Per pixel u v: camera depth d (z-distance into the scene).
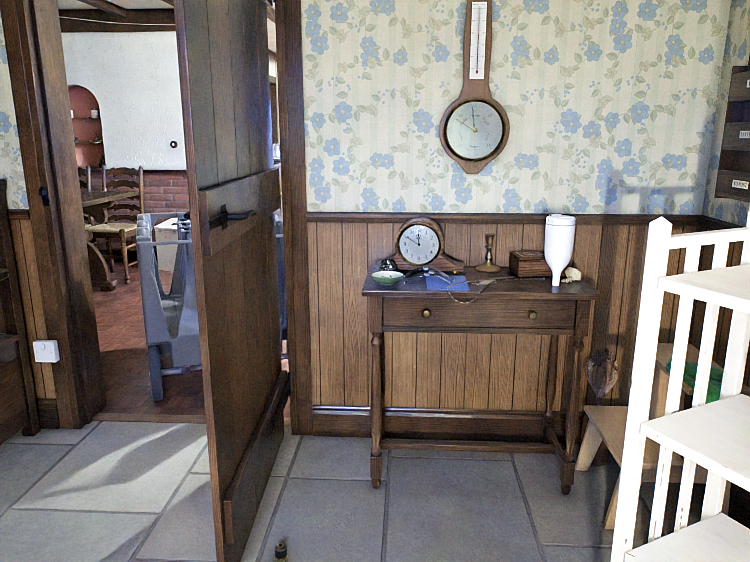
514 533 1.877
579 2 2.032
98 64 5.357
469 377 2.391
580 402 2.392
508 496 2.068
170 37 5.267
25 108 2.209
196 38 1.316
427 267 2.079
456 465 2.260
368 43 2.100
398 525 1.914
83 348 2.545
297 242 2.280
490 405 2.416
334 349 2.392
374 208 2.243
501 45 2.079
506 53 2.084
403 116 2.155
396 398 2.430
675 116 2.106
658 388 2.129
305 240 2.277
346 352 2.392
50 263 2.355
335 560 1.758
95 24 5.245
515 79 2.104
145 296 2.642
